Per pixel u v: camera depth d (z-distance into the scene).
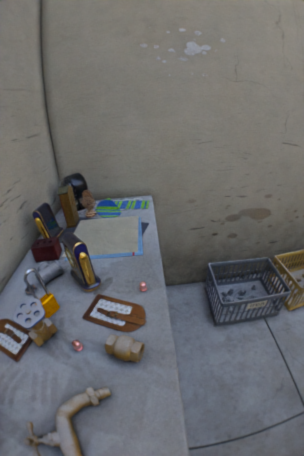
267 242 1.104
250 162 0.856
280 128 0.769
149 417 0.193
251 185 0.915
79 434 0.164
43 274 0.423
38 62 0.554
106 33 0.547
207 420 0.524
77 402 0.189
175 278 1.193
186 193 0.923
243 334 0.863
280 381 0.600
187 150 0.822
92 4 0.464
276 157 0.843
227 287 1.160
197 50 0.601
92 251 0.547
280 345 0.760
